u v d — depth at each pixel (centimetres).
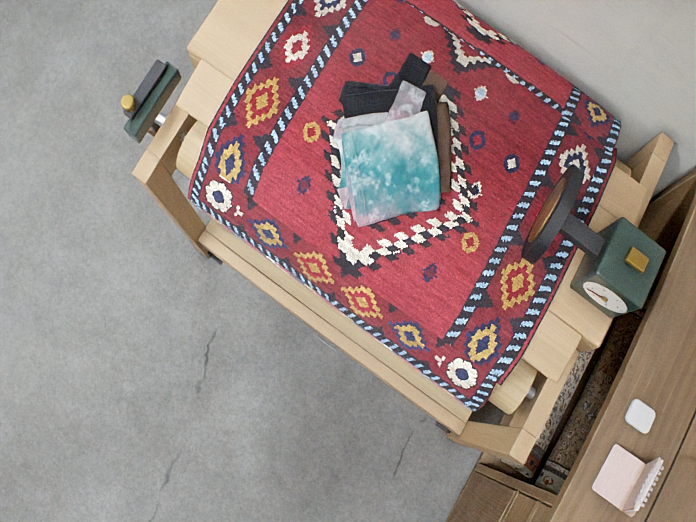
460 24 126.2
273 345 191.4
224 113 117.8
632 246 103.9
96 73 200.6
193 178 122.7
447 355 119.4
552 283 115.4
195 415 187.4
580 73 136.6
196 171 122.0
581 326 114.9
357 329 173.6
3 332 187.7
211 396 188.4
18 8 202.9
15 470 182.0
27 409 184.8
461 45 123.1
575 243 108.2
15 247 191.5
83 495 182.2
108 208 194.7
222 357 190.2
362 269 118.7
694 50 108.3
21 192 194.0
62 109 198.4
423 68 119.6
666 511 108.9
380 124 115.2
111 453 184.5
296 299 173.6
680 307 114.3
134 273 192.3
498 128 119.0
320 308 174.0
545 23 130.3
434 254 115.7
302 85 118.4
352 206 114.9
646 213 155.4
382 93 116.4
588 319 115.2
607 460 109.4
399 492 187.1
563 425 182.0
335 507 185.7
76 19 203.0
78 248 192.5
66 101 198.9
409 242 116.0
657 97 126.0
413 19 122.6
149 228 194.4
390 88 118.0
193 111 118.5
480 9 140.4
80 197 194.7
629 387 111.8
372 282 119.1
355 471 187.4
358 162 115.0
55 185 194.9
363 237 116.3
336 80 118.8
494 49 125.6
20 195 193.9
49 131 197.2
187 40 203.5
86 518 181.3
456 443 189.8
